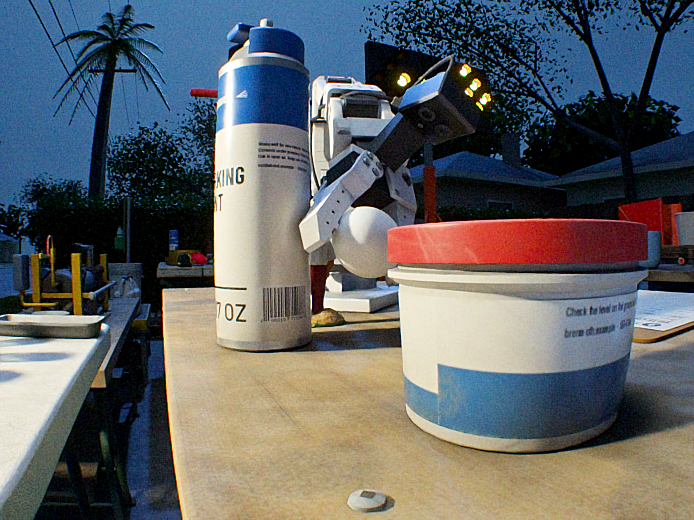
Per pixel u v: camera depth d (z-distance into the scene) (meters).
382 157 0.318
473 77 4.437
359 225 0.260
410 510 0.092
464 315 0.123
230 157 0.270
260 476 0.110
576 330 0.110
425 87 0.285
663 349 0.212
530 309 0.112
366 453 0.126
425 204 4.377
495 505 0.090
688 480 0.078
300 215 0.282
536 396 0.113
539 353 0.112
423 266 0.135
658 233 1.516
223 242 0.273
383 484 0.106
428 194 4.325
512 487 0.097
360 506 0.093
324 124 0.520
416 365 0.142
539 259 0.108
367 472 0.114
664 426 0.112
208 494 0.098
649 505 0.073
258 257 0.266
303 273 0.284
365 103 0.353
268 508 0.094
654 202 2.287
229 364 0.236
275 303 0.269
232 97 0.269
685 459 0.088
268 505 0.095
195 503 0.093
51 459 0.243
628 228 0.109
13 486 0.166
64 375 0.375
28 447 0.208
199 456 0.120
